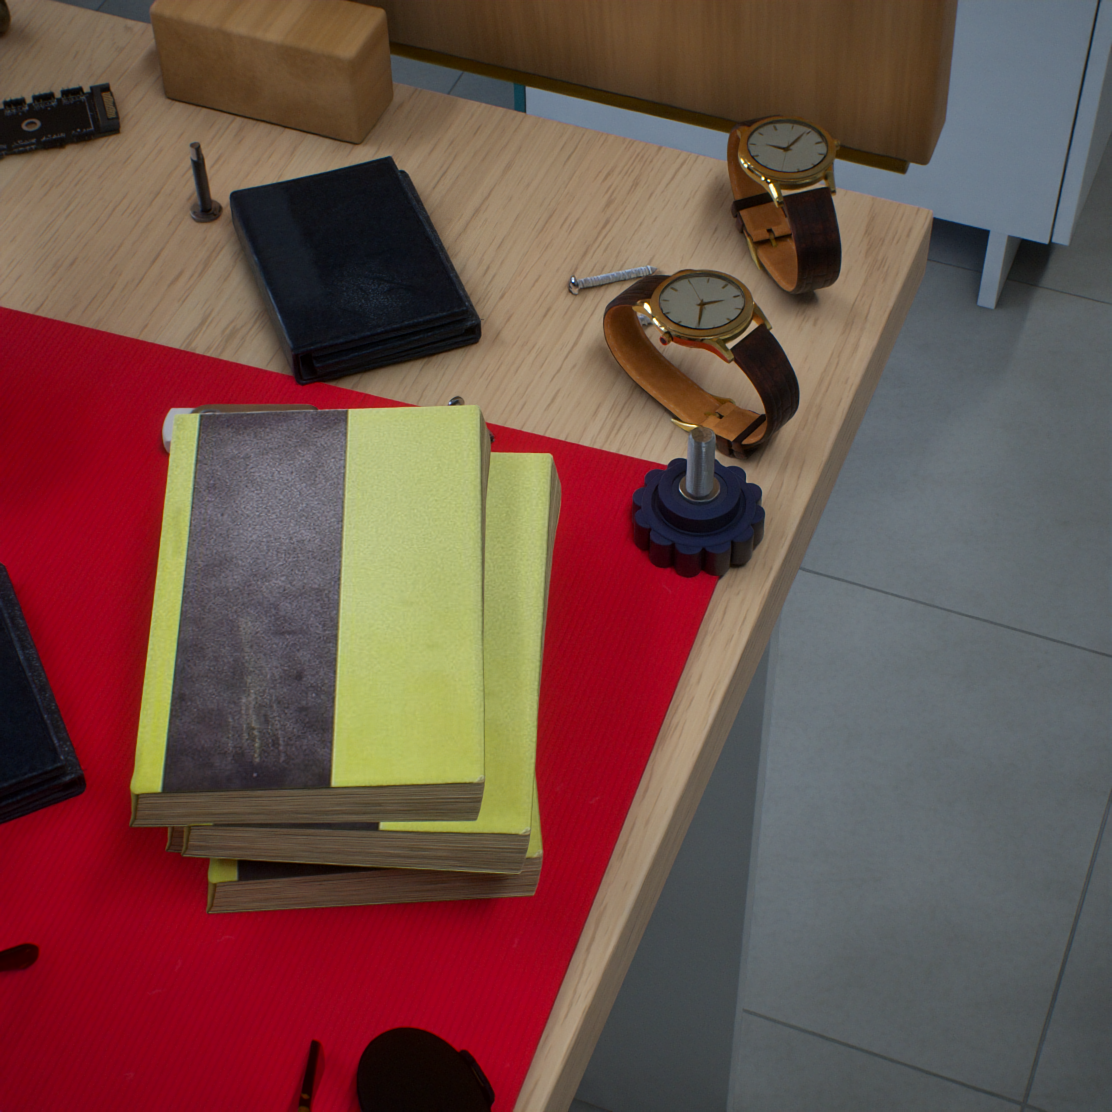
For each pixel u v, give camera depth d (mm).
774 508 846
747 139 894
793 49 944
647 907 760
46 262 943
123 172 981
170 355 900
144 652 800
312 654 711
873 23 914
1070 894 1799
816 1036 1719
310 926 724
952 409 2159
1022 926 1780
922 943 1772
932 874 1814
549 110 2280
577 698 783
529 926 723
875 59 931
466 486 758
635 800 759
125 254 946
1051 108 2048
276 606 725
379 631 717
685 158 982
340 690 701
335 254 914
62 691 789
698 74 980
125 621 809
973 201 2160
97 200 969
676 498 816
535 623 740
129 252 947
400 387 891
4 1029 701
